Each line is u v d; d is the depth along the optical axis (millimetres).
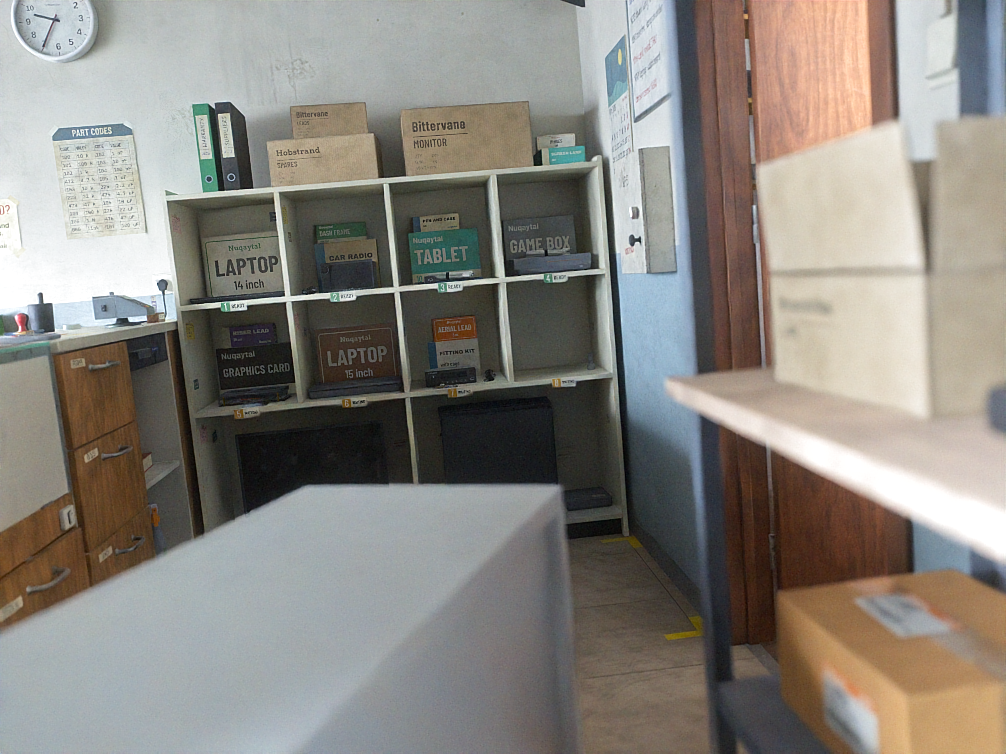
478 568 773
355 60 3428
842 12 2093
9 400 1869
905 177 642
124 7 3336
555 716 1034
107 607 754
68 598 2025
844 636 877
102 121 3375
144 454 2988
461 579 746
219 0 3362
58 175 3381
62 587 1999
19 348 1942
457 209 3498
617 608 2618
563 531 1036
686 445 2518
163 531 3101
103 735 529
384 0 3412
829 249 776
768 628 2302
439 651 730
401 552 835
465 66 3464
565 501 3386
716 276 2186
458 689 764
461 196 3494
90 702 575
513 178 3293
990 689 760
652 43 2435
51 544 1996
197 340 3251
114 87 3365
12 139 3356
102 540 2256
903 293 673
